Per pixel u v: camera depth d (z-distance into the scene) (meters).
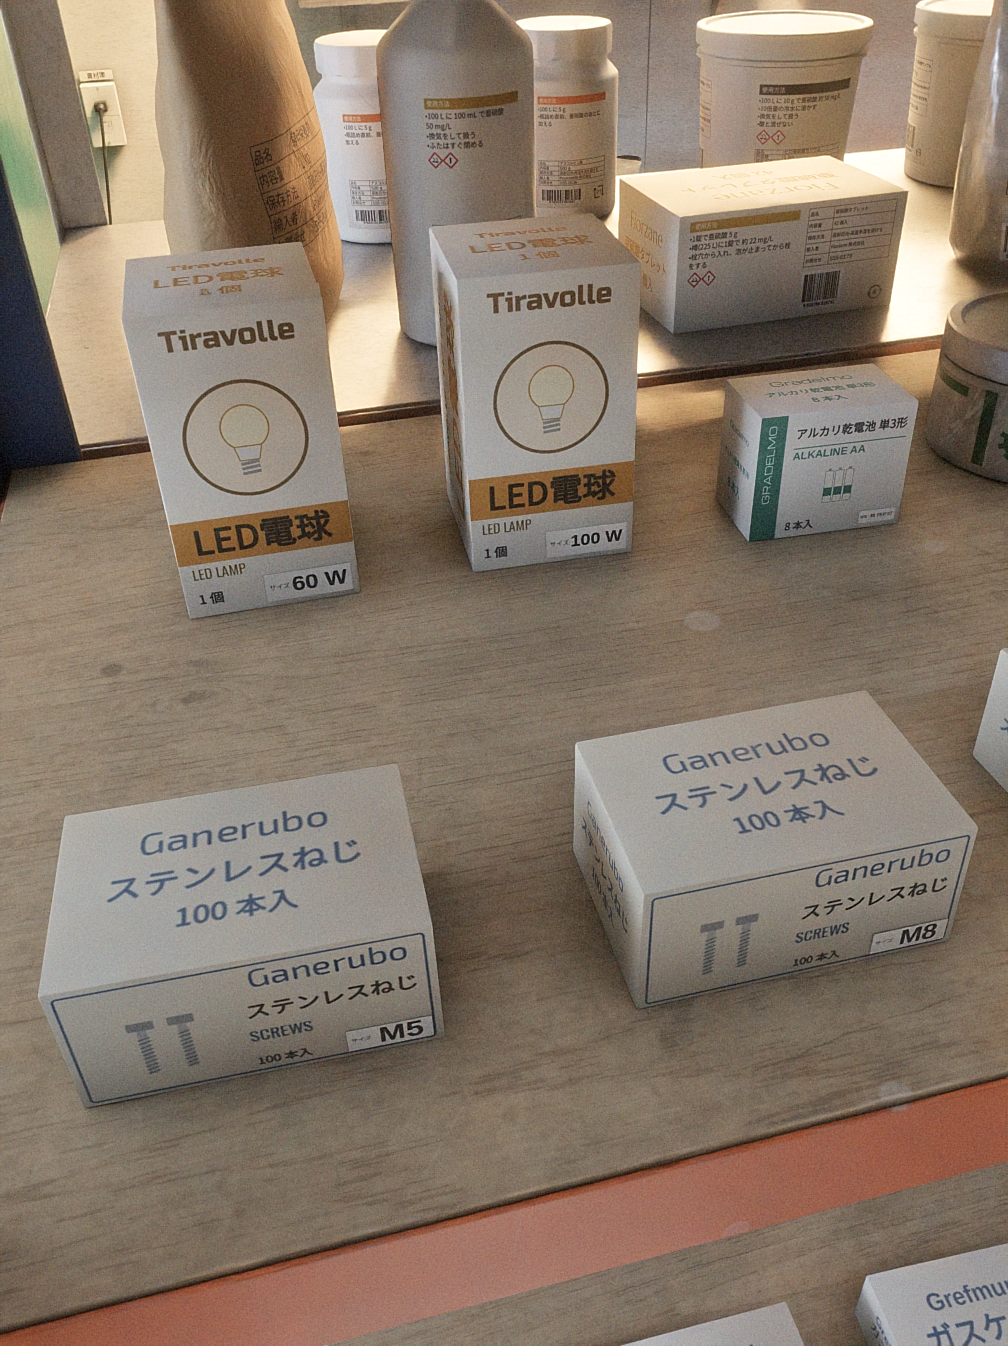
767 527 0.517
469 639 0.465
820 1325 0.664
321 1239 0.269
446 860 0.366
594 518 0.503
